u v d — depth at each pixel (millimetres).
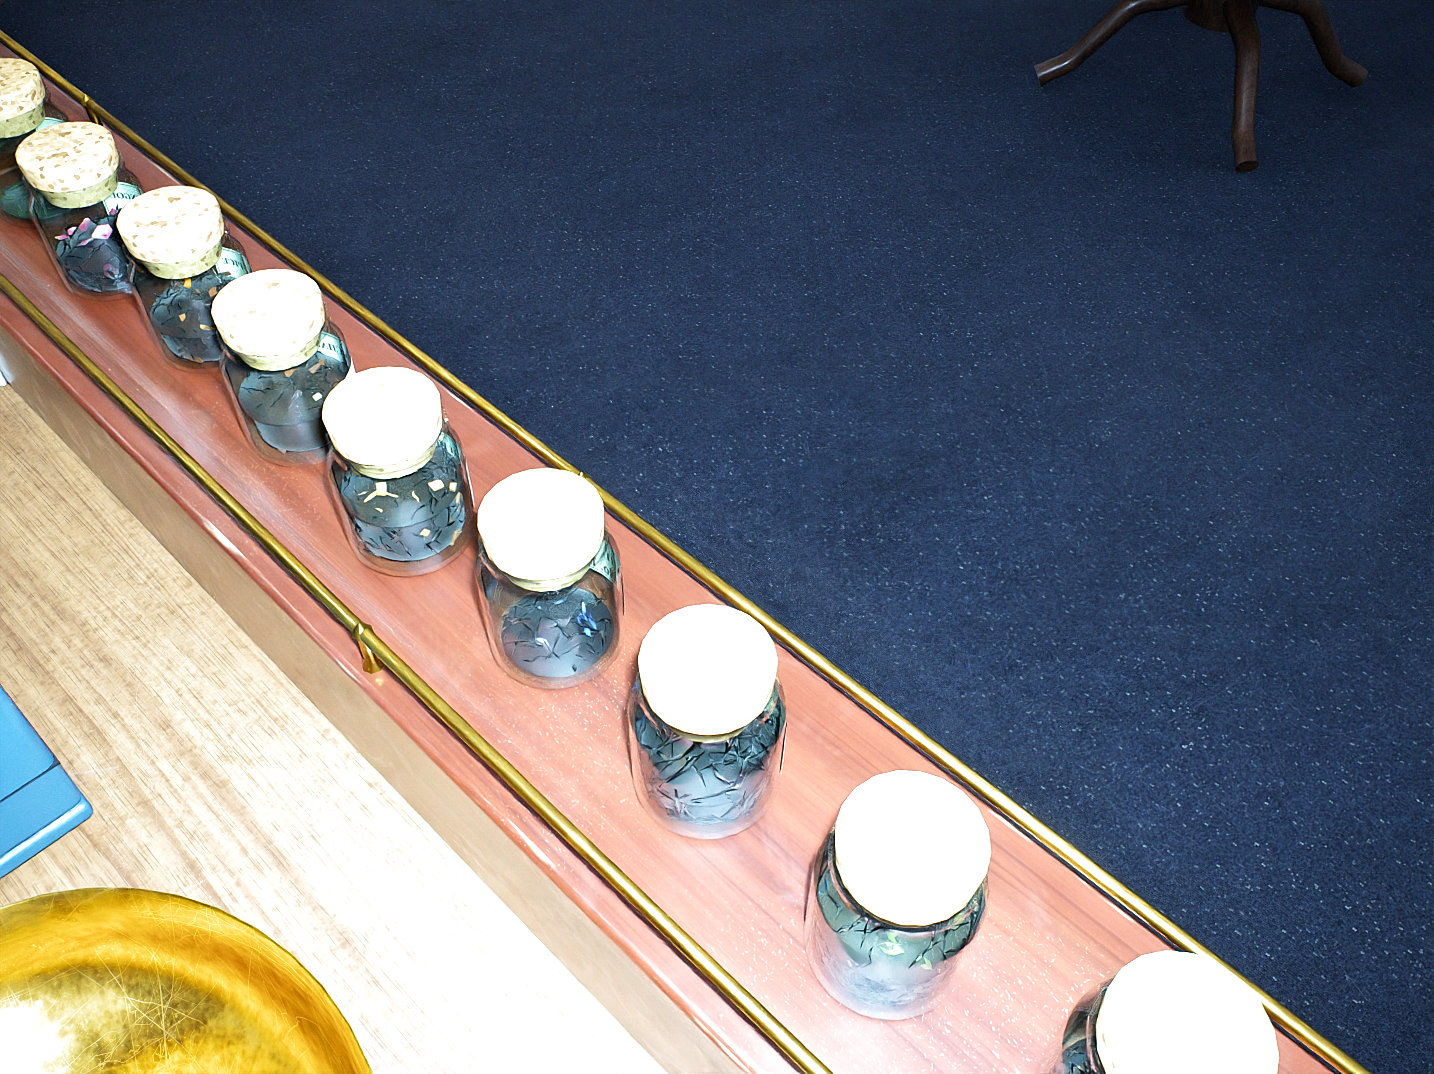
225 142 2683
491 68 2903
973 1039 404
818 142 2702
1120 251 2449
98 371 579
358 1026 533
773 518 1970
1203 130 2752
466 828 537
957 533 1952
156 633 671
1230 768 1675
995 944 425
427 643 508
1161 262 2427
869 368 2210
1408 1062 1420
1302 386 2190
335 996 541
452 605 521
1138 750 1693
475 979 547
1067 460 2062
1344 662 1794
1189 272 2406
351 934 560
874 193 2575
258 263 676
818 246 2450
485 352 2230
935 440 2090
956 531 1955
